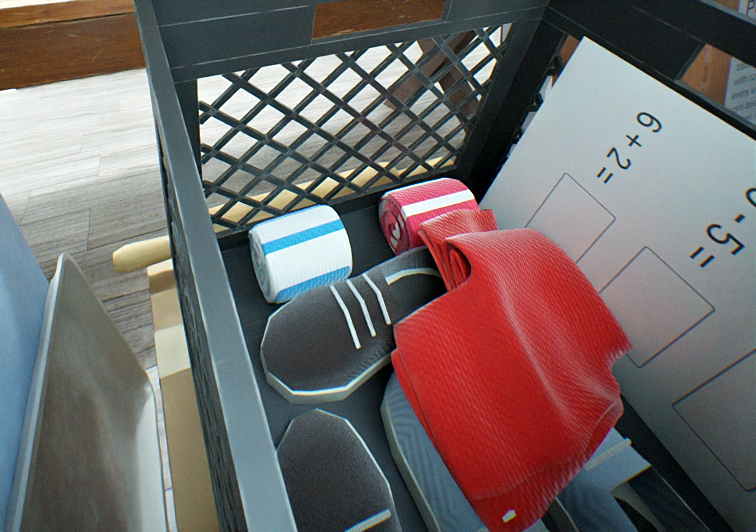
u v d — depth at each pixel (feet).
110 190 3.422
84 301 1.669
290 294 1.149
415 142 1.396
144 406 1.762
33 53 2.201
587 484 0.838
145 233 2.875
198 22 0.871
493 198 1.424
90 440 1.362
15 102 5.680
